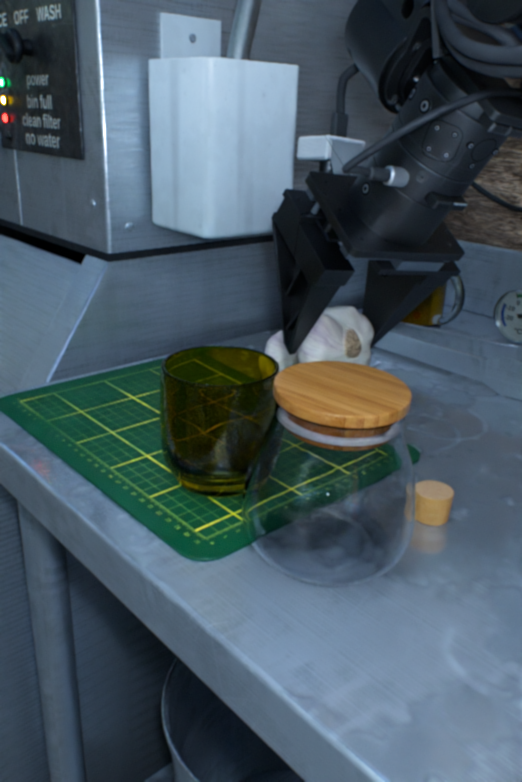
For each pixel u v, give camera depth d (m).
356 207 0.439
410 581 0.382
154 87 0.624
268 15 0.706
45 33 0.651
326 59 0.777
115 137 0.634
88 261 0.690
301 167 0.801
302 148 0.501
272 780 0.865
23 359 0.711
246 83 0.594
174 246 0.714
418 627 0.348
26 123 0.723
